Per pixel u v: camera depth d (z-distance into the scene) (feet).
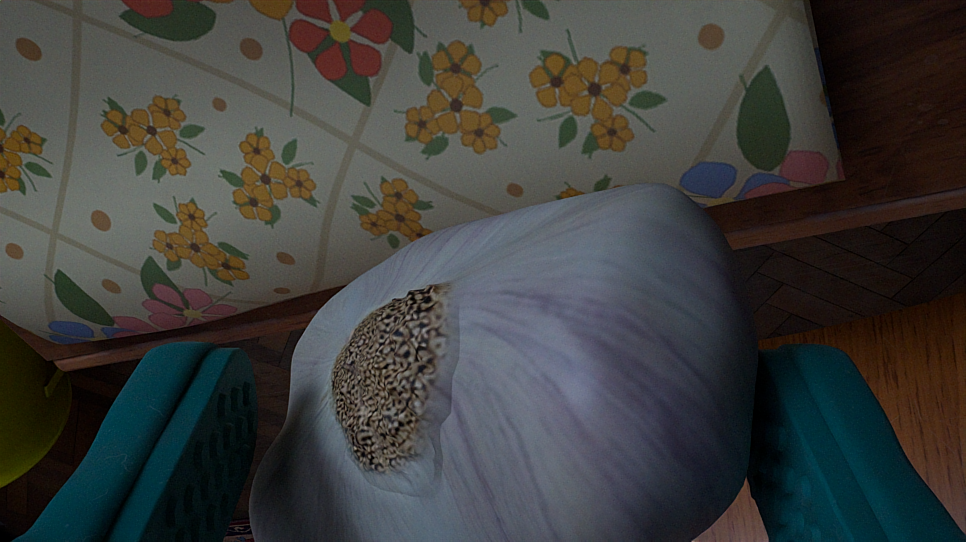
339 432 0.344
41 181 1.191
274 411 6.116
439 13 0.945
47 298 1.299
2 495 7.612
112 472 0.275
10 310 1.348
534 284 0.295
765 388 0.334
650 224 0.294
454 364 0.301
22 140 1.159
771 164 0.964
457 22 0.946
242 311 1.312
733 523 1.386
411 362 0.309
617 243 0.290
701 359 0.282
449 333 0.304
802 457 0.293
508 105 0.967
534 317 0.288
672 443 0.269
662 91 0.919
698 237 0.300
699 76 0.903
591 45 0.919
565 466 0.271
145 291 1.265
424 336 0.306
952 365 1.337
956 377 1.325
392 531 0.322
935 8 0.890
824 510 0.273
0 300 1.330
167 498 0.272
